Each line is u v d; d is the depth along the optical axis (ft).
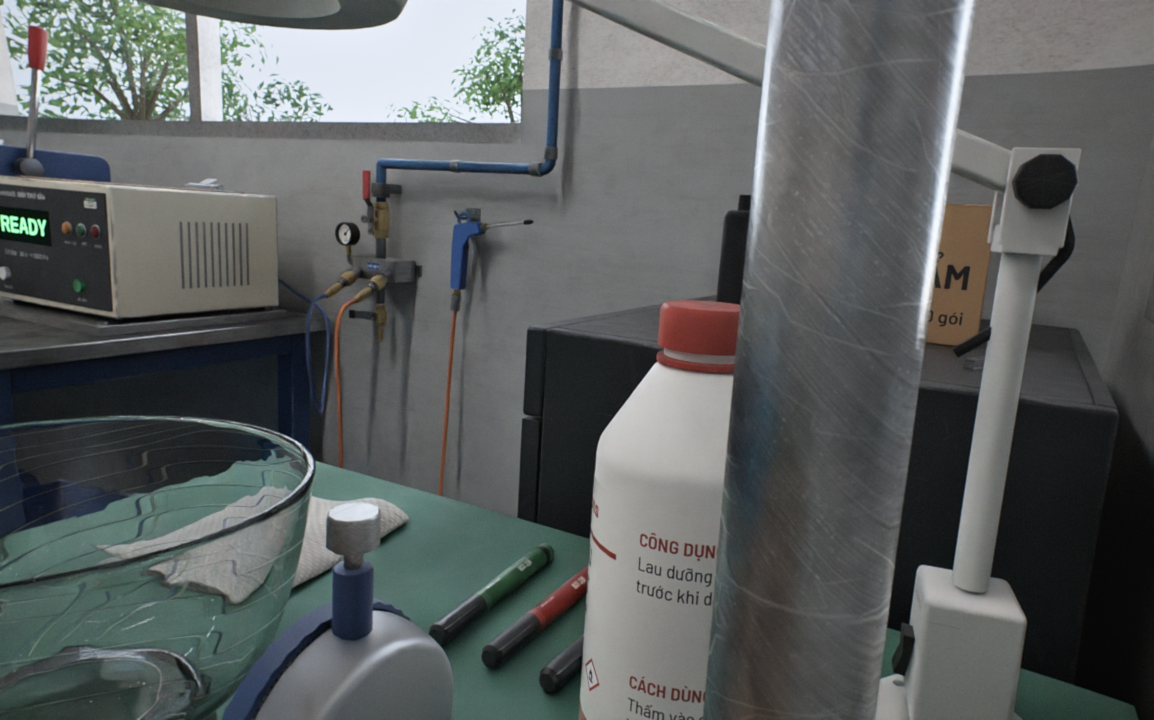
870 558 0.342
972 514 1.354
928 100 0.306
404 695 0.557
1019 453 1.714
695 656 1.019
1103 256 3.542
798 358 0.328
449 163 5.043
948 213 2.380
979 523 1.349
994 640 1.324
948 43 0.305
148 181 6.877
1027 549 1.732
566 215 4.870
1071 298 3.620
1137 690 1.974
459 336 5.419
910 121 0.305
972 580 1.367
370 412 5.935
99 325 4.668
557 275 4.960
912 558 1.853
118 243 4.666
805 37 0.313
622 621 1.051
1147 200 3.154
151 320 4.950
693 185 4.435
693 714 1.034
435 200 5.364
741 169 4.289
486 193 5.147
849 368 0.322
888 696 1.498
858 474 0.331
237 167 6.297
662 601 1.014
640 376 2.143
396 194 5.527
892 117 0.304
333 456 6.195
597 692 1.104
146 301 4.859
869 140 0.306
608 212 4.722
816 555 0.338
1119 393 2.952
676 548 0.997
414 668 0.562
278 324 5.528
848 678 0.350
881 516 0.340
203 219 5.107
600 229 4.764
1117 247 3.514
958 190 3.786
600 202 4.741
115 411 7.591
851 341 0.320
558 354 2.267
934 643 1.354
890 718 1.433
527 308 5.107
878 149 0.306
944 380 1.847
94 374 4.594
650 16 1.379
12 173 5.947
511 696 1.459
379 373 5.837
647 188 4.576
